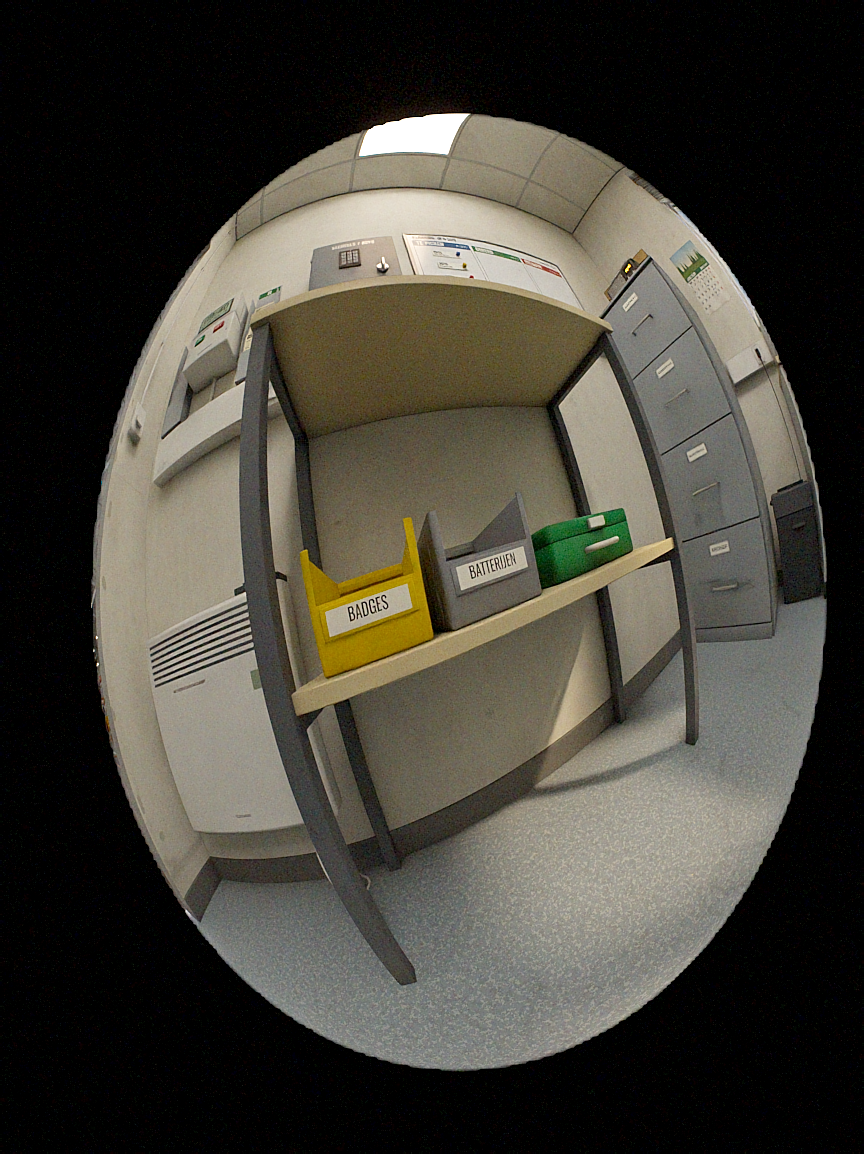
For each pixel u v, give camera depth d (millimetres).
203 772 317
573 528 442
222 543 449
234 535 461
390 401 536
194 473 423
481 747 587
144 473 313
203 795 307
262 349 231
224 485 456
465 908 342
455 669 587
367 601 288
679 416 695
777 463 479
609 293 835
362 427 572
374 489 569
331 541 532
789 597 436
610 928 203
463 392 590
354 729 480
